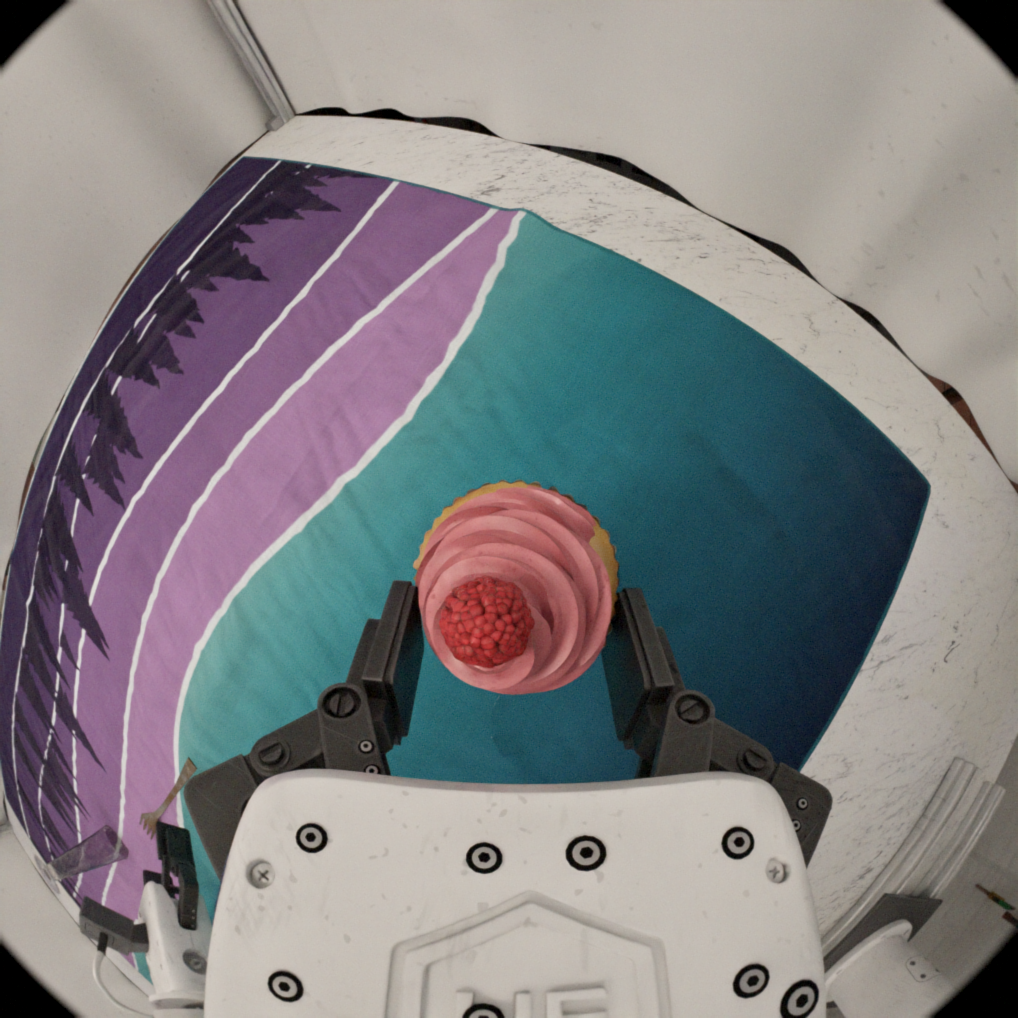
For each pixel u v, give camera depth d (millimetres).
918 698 209
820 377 258
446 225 305
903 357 254
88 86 112
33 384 288
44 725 275
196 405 303
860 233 198
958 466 233
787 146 181
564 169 308
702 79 173
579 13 160
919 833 170
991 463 227
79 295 298
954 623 214
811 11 67
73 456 319
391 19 204
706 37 136
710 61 154
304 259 315
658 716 92
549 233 294
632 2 137
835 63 94
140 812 249
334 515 274
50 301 258
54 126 116
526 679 101
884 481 241
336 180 333
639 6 138
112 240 301
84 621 286
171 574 281
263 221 334
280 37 238
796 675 229
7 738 280
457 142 327
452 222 305
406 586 122
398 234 308
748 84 150
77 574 295
